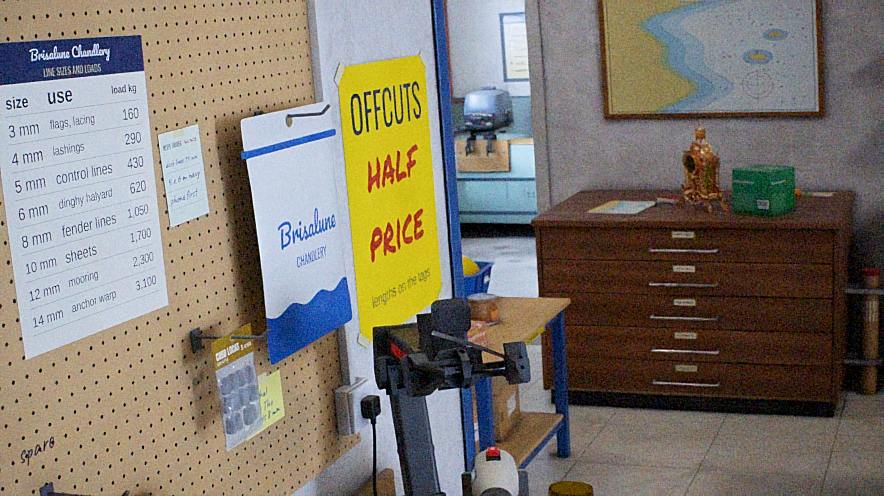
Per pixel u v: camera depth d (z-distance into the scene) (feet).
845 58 17.666
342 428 7.220
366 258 7.693
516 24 31.545
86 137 5.055
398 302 8.134
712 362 16.865
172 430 5.678
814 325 16.230
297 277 6.296
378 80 7.771
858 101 17.753
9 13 4.591
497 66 32.019
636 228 16.761
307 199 6.371
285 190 6.174
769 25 17.862
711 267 16.531
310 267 6.411
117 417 5.291
